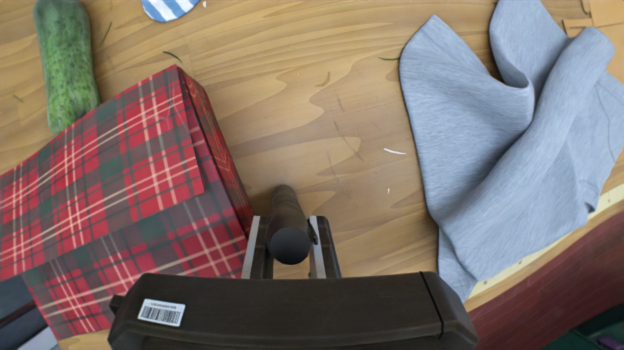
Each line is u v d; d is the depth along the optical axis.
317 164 0.257
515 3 0.251
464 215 0.226
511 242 0.263
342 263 0.263
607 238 1.373
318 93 0.253
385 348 0.072
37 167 0.160
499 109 0.232
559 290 1.345
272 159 0.253
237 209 0.189
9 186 0.157
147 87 0.169
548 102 0.228
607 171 0.289
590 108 0.276
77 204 0.149
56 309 0.173
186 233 0.181
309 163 0.256
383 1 0.254
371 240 0.264
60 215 0.147
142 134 0.159
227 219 0.183
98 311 0.177
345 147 0.258
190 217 0.181
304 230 0.121
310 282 0.092
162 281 0.087
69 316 0.174
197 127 0.179
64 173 0.156
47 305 0.172
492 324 1.295
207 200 0.181
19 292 0.724
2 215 0.150
